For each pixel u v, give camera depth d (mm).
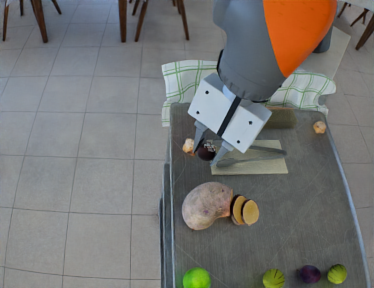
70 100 1845
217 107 491
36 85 1882
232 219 627
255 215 645
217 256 596
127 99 1907
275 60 369
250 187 697
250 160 715
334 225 666
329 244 637
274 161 741
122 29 2108
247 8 340
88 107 1832
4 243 1291
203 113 513
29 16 2329
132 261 1362
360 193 1741
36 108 1776
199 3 2692
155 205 1538
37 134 1673
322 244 636
